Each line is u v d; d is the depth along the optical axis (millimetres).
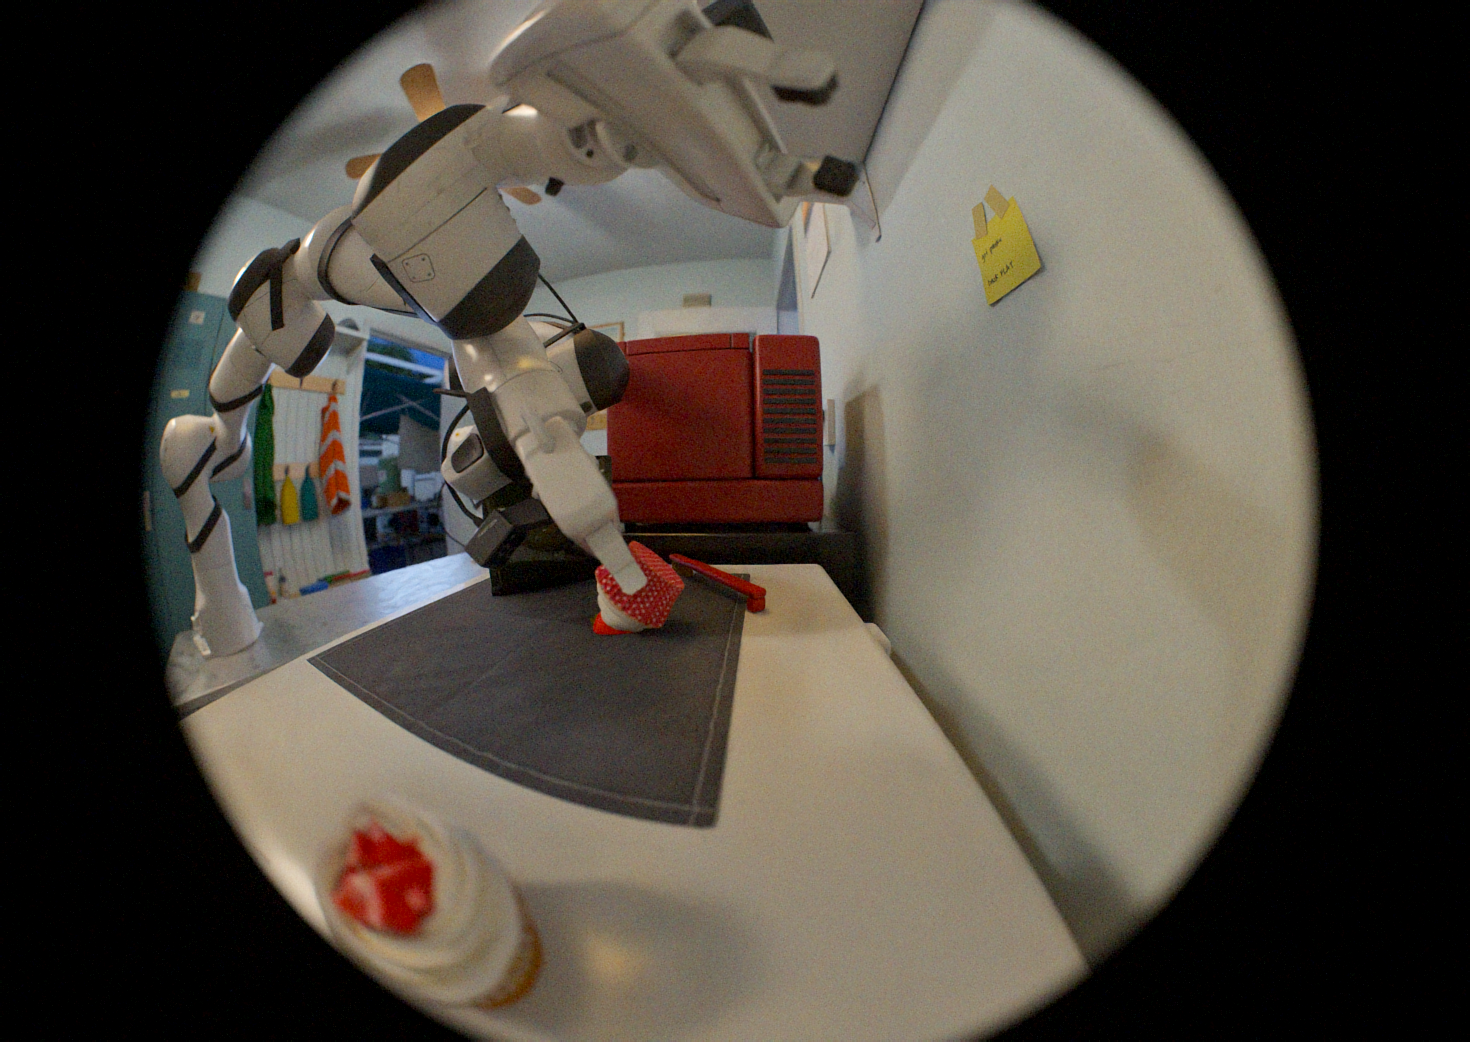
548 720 149
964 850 65
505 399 227
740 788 116
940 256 277
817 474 548
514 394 229
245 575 420
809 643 246
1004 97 79
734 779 122
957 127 155
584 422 286
